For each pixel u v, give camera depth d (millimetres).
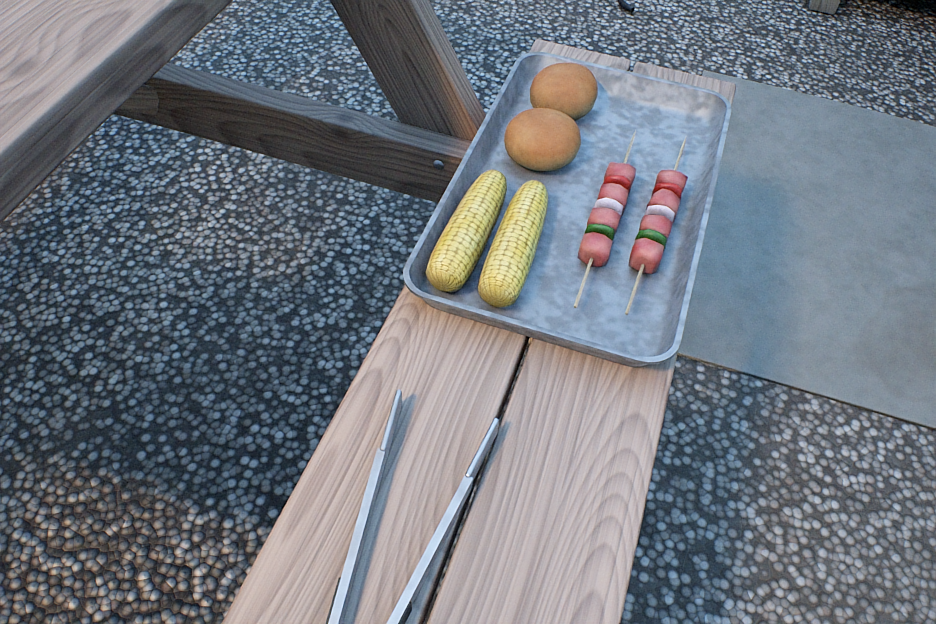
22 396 1205
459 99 964
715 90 1028
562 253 826
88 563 1045
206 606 1016
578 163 920
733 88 1033
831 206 1545
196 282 1365
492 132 927
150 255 1400
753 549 1094
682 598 1047
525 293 788
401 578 602
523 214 799
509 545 622
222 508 1102
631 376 731
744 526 1115
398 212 1497
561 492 653
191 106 1081
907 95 1815
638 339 756
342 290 1366
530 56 1002
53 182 1511
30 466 1131
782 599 1050
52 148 469
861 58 1906
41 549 1053
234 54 1805
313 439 1177
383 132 1007
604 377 729
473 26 1921
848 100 1788
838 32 1978
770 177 1593
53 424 1176
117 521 1084
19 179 451
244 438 1174
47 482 1116
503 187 845
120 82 511
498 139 939
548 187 891
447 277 752
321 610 585
